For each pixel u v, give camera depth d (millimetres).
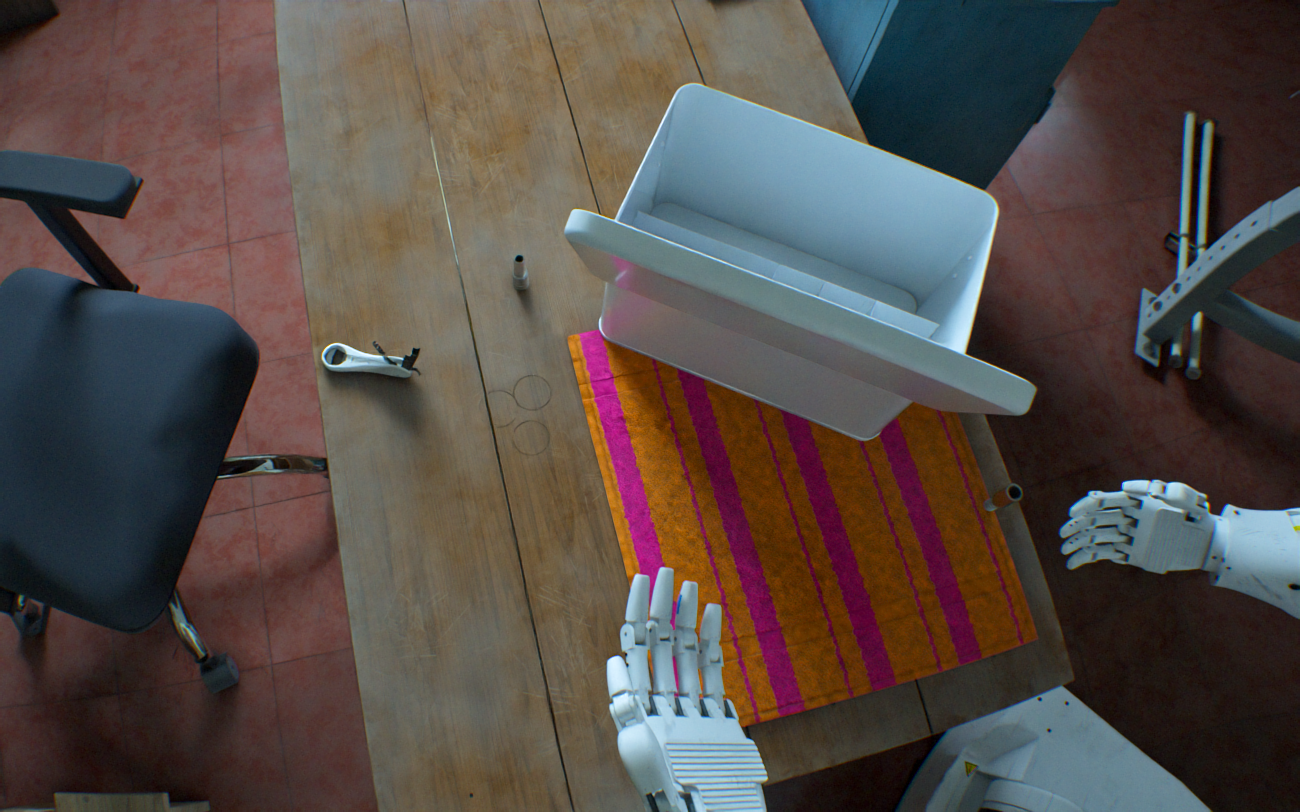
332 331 907
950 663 790
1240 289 1817
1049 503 1617
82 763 1405
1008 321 1759
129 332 1176
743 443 866
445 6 1075
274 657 1490
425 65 1039
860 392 781
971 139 1254
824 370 772
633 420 873
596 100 1024
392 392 883
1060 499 1620
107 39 2010
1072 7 959
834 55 1121
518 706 775
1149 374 1724
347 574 815
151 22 2027
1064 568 1570
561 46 1053
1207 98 2040
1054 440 1665
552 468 856
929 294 889
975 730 1165
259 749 1433
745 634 798
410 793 746
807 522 838
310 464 1497
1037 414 1684
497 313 918
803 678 784
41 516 1078
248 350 1247
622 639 529
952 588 816
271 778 1417
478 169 985
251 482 1604
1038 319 1763
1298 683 1486
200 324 1185
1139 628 1525
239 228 1803
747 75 1043
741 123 805
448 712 772
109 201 997
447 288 928
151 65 1971
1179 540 703
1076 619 1534
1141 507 723
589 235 543
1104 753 1089
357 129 1002
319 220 956
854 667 788
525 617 803
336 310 916
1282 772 1429
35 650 1475
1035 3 946
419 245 947
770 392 857
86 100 1935
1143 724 1455
